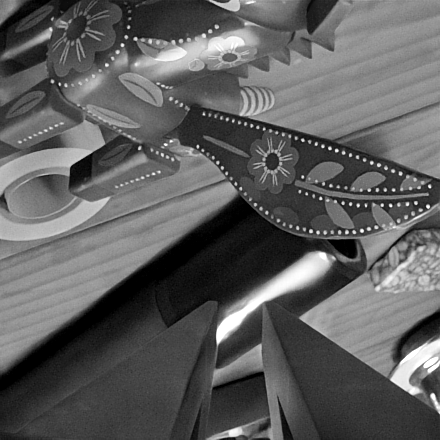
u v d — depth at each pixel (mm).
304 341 160
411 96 464
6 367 530
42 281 477
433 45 439
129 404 137
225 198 475
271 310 173
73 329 522
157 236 481
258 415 631
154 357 153
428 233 565
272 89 424
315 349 157
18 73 364
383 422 133
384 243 568
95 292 501
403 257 564
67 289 490
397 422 132
